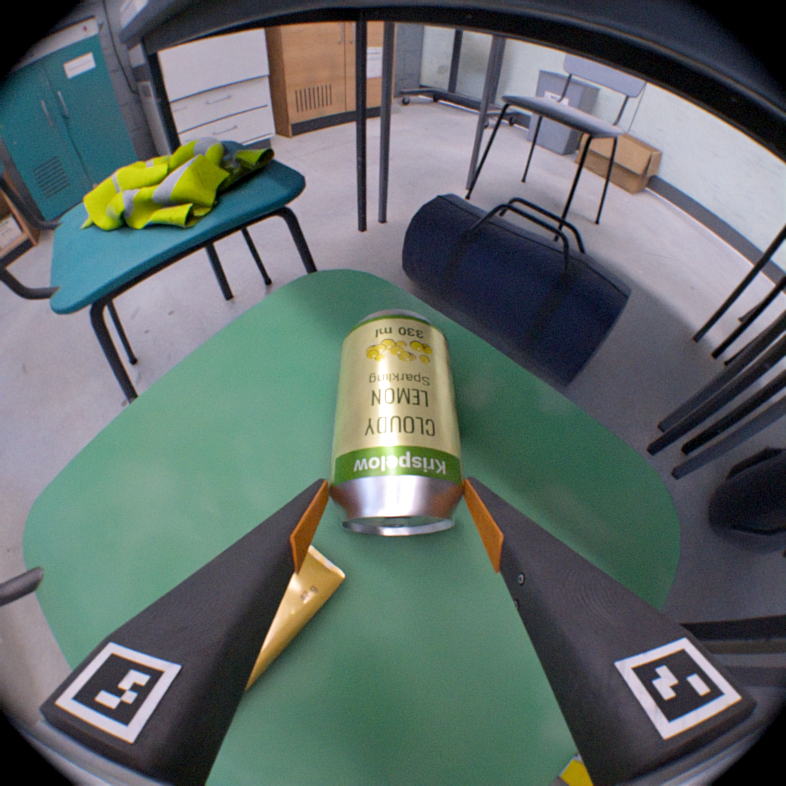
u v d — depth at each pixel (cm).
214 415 21.8
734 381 45.8
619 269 110.4
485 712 13.2
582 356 66.0
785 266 121.1
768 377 88.1
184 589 6.7
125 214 33.2
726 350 93.0
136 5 60.2
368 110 188.6
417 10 44.2
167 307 89.2
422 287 95.6
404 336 17.4
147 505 18.1
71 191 103.5
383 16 49.3
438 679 14.3
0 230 98.0
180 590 6.6
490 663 14.7
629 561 17.5
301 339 25.6
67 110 76.9
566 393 78.6
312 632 15.4
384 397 15.5
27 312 89.5
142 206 34.9
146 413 21.6
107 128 96.9
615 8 5.5
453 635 15.6
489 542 11.3
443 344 18.8
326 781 10.8
